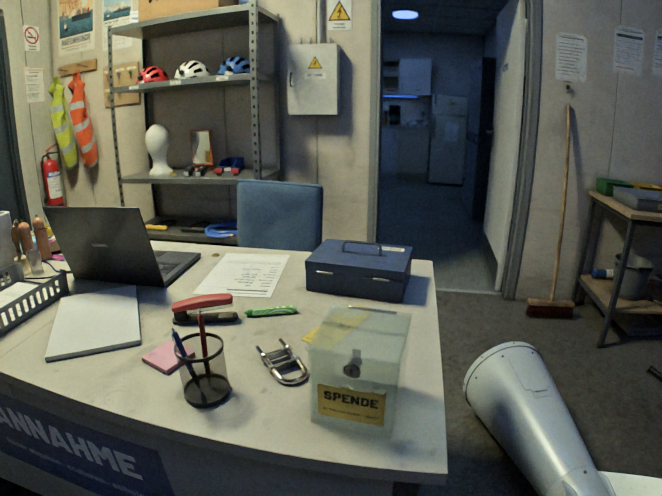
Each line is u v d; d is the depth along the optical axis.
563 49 2.000
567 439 1.058
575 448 1.025
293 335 0.832
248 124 2.530
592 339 2.074
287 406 0.628
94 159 2.753
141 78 2.197
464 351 2.046
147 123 2.619
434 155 6.137
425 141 6.137
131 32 2.124
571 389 1.686
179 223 2.665
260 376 0.700
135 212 0.899
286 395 0.653
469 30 5.627
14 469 0.863
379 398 0.540
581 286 2.458
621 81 1.977
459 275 2.981
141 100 2.606
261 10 1.966
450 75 6.230
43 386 0.621
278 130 2.485
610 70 1.972
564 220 2.343
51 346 0.724
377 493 0.573
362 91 2.331
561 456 1.016
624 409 1.502
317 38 2.267
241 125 2.541
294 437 0.563
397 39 6.190
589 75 2.016
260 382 0.684
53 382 0.635
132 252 0.977
